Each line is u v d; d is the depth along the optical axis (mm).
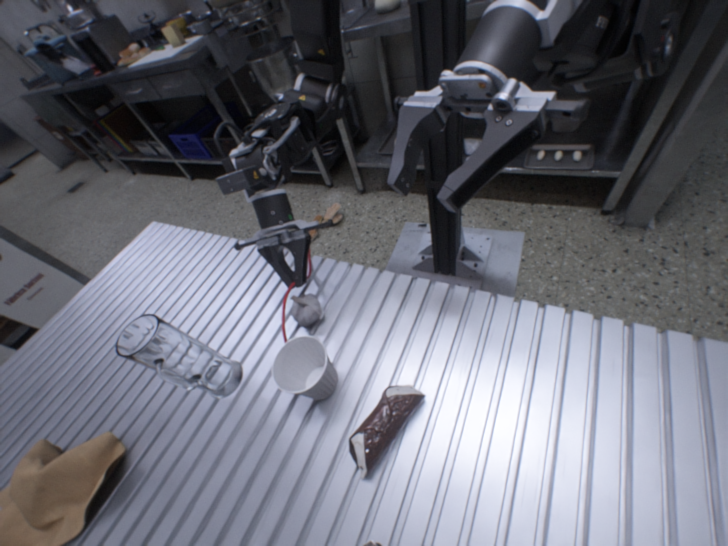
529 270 1288
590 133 1360
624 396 350
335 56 477
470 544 303
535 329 422
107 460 456
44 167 4421
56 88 2431
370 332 491
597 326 402
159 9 2214
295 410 435
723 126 1460
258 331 540
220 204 2351
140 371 561
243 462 412
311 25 429
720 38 855
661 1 306
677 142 982
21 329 1156
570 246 1302
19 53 3354
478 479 341
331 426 408
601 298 1137
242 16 1480
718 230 1168
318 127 492
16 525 420
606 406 339
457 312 457
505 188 1613
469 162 229
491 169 241
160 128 2713
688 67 874
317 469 382
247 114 2349
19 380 639
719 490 280
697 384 338
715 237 1155
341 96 527
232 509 381
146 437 475
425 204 1710
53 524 419
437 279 814
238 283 636
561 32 276
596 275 1195
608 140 1304
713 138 1434
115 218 2723
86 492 435
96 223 2771
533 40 228
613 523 285
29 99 2817
